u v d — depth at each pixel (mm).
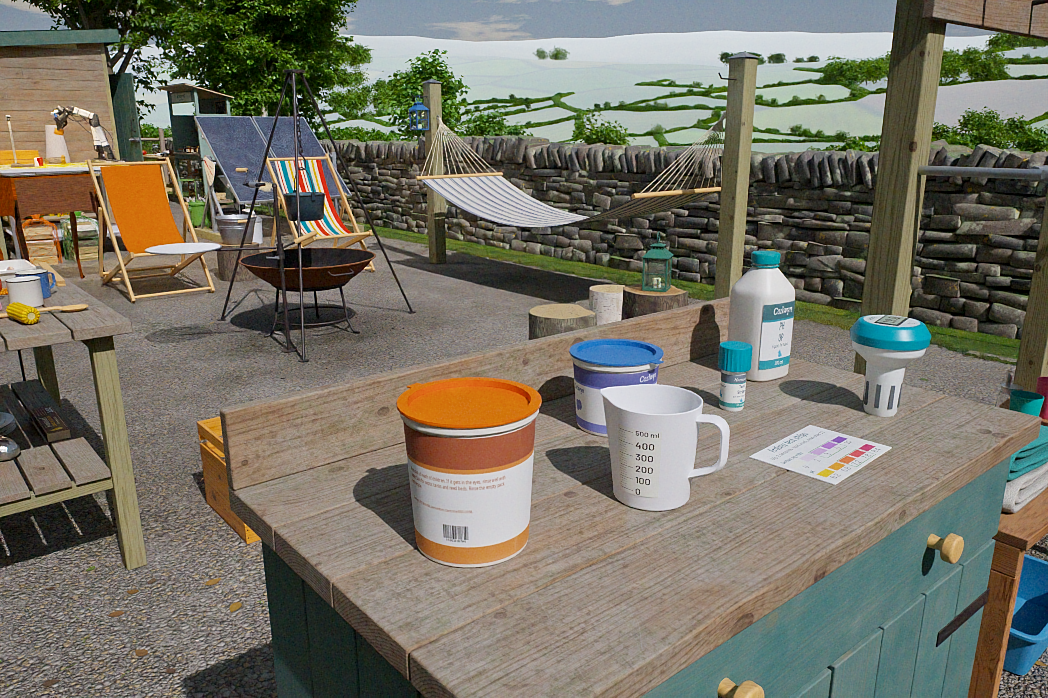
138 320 5321
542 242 7993
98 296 6089
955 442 974
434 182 6761
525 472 700
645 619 626
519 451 683
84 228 7674
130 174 6280
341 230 7062
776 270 1186
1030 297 2294
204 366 4286
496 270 7131
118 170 6231
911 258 1616
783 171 5847
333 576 688
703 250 6457
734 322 1215
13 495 2069
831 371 1257
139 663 1906
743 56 4576
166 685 1831
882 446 958
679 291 4029
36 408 2625
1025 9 1662
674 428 769
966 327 4957
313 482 870
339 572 694
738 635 696
